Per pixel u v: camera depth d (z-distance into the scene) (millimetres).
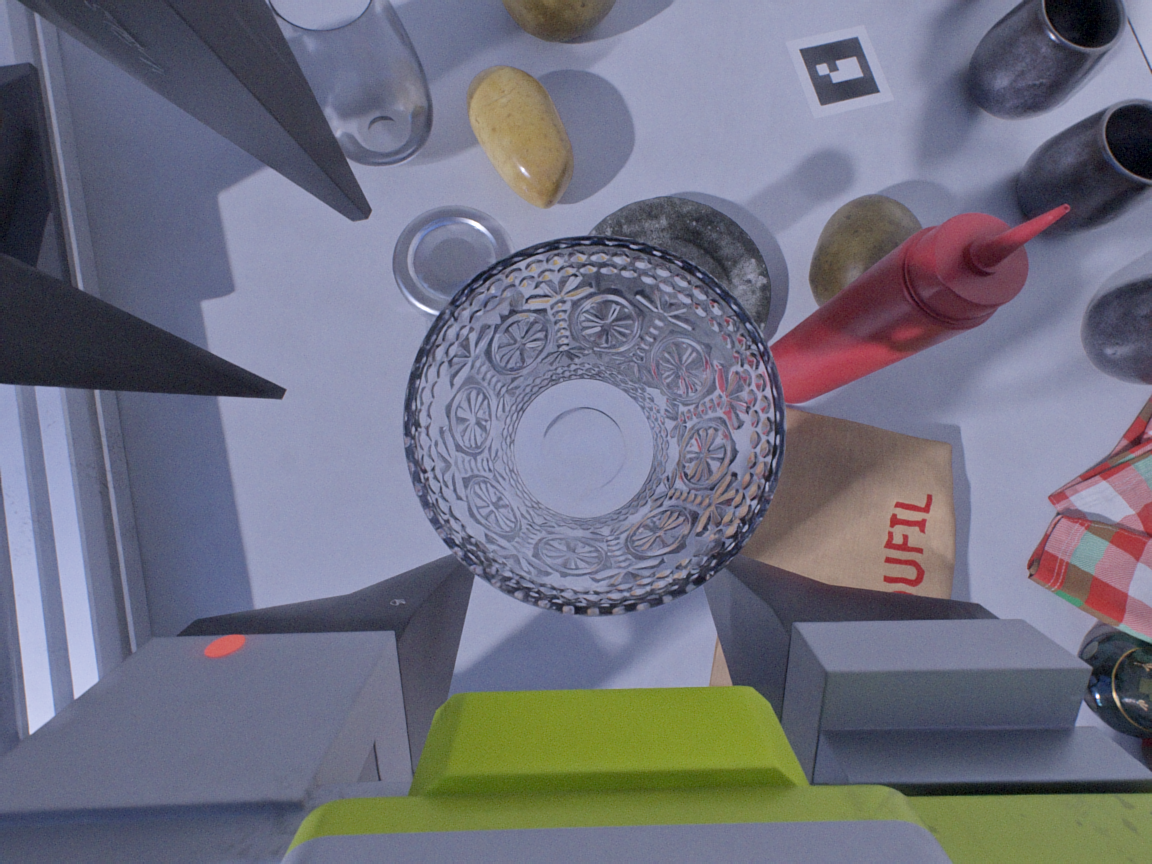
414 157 391
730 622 112
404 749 82
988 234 220
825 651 73
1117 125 388
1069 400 400
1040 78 387
